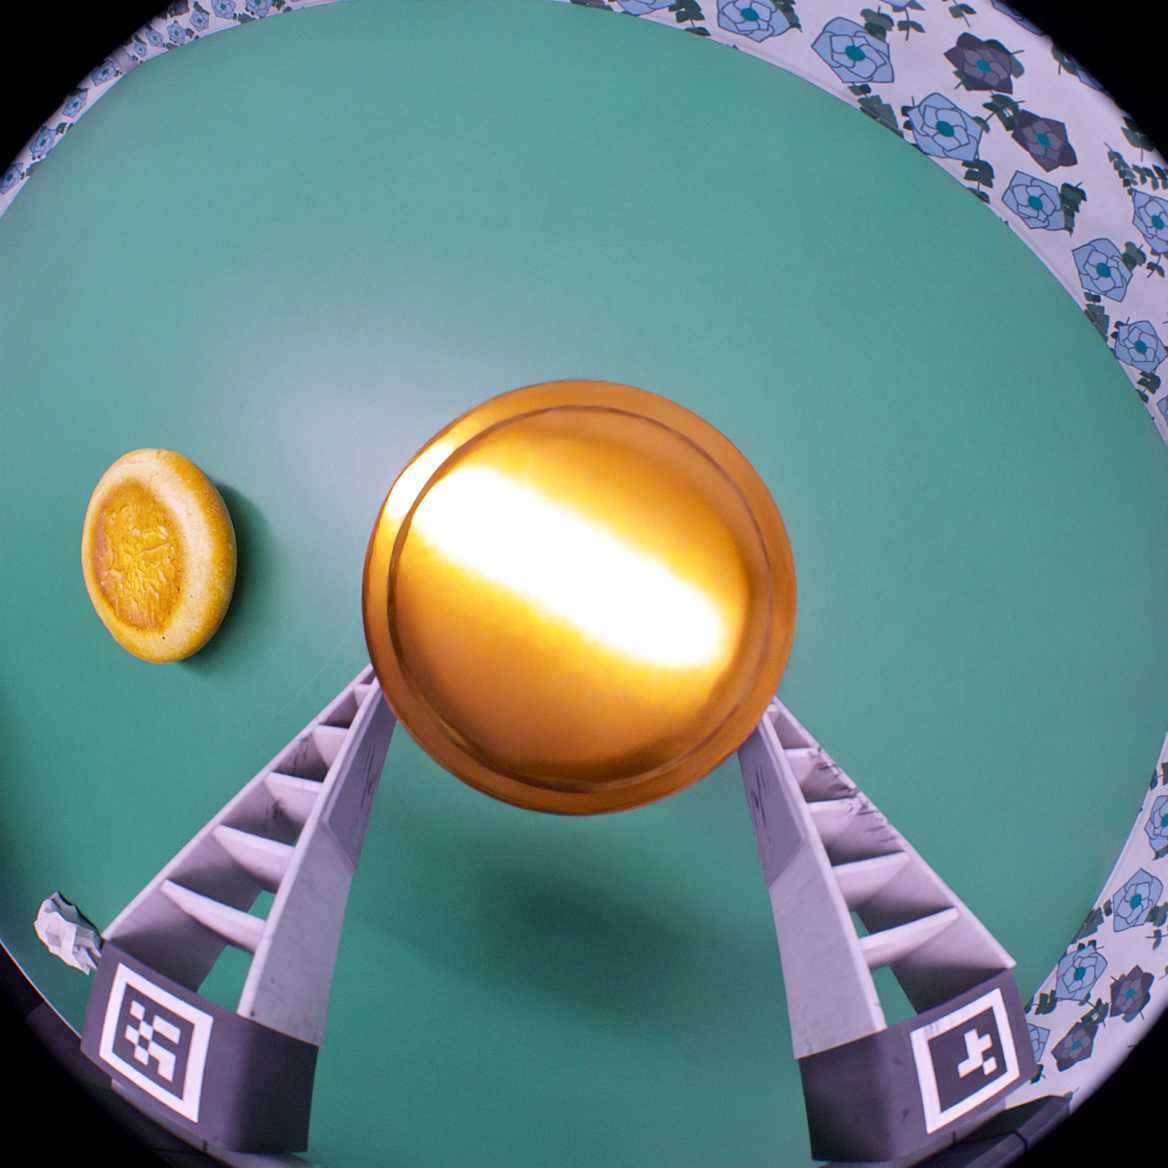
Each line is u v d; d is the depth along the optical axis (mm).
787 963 62
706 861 164
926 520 174
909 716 171
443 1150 149
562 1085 157
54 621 145
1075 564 182
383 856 156
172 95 149
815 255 174
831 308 174
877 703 170
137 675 150
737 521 79
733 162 174
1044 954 180
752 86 178
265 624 156
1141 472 194
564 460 77
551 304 166
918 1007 51
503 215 165
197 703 152
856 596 170
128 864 145
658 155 171
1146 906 126
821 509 170
